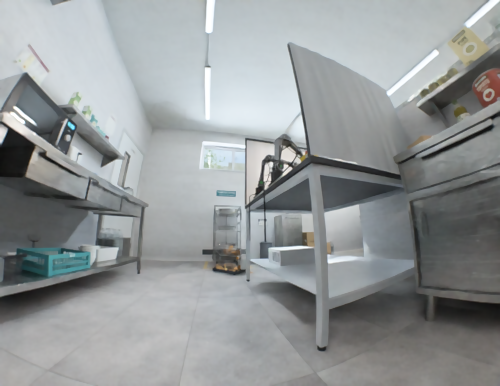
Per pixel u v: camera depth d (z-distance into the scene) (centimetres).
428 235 58.5
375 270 87.2
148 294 108.4
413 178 66.2
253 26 158.6
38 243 83.1
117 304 80.9
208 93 256.4
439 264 51.0
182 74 221.2
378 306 79.3
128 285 120.7
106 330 51.9
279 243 315.6
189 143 354.7
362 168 79.3
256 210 188.7
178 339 58.6
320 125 76.5
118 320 63.3
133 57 176.6
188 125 348.0
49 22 52.6
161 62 194.9
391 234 131.9
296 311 90.7
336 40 168.0
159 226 296.5
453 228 47.4
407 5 99.3
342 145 77.7
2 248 49.3
